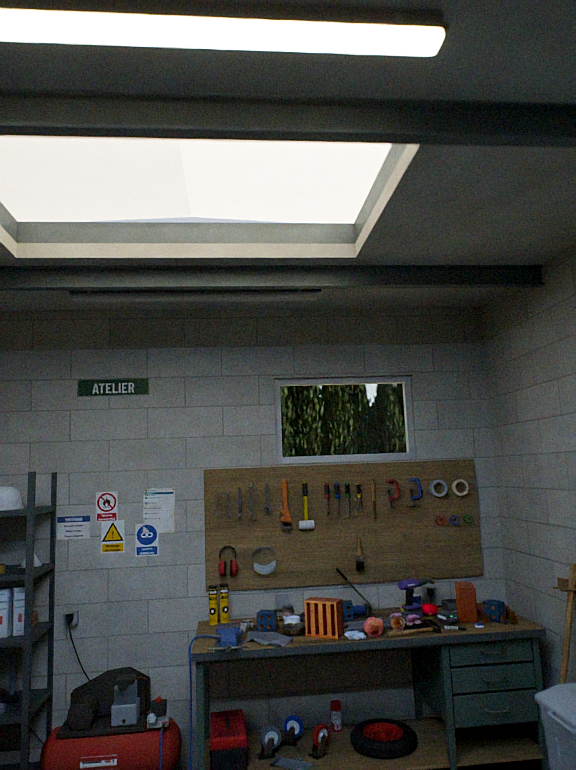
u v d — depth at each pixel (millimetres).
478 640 3256
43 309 3942
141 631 3744
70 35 1413
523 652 3323
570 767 2172
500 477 4055
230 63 1654
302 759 3293
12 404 3873
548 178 2397
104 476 3863
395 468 4045
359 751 3351
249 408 4026
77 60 1618
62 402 3907
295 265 3289
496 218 2768
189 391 4003
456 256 3250
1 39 1531
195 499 3900
